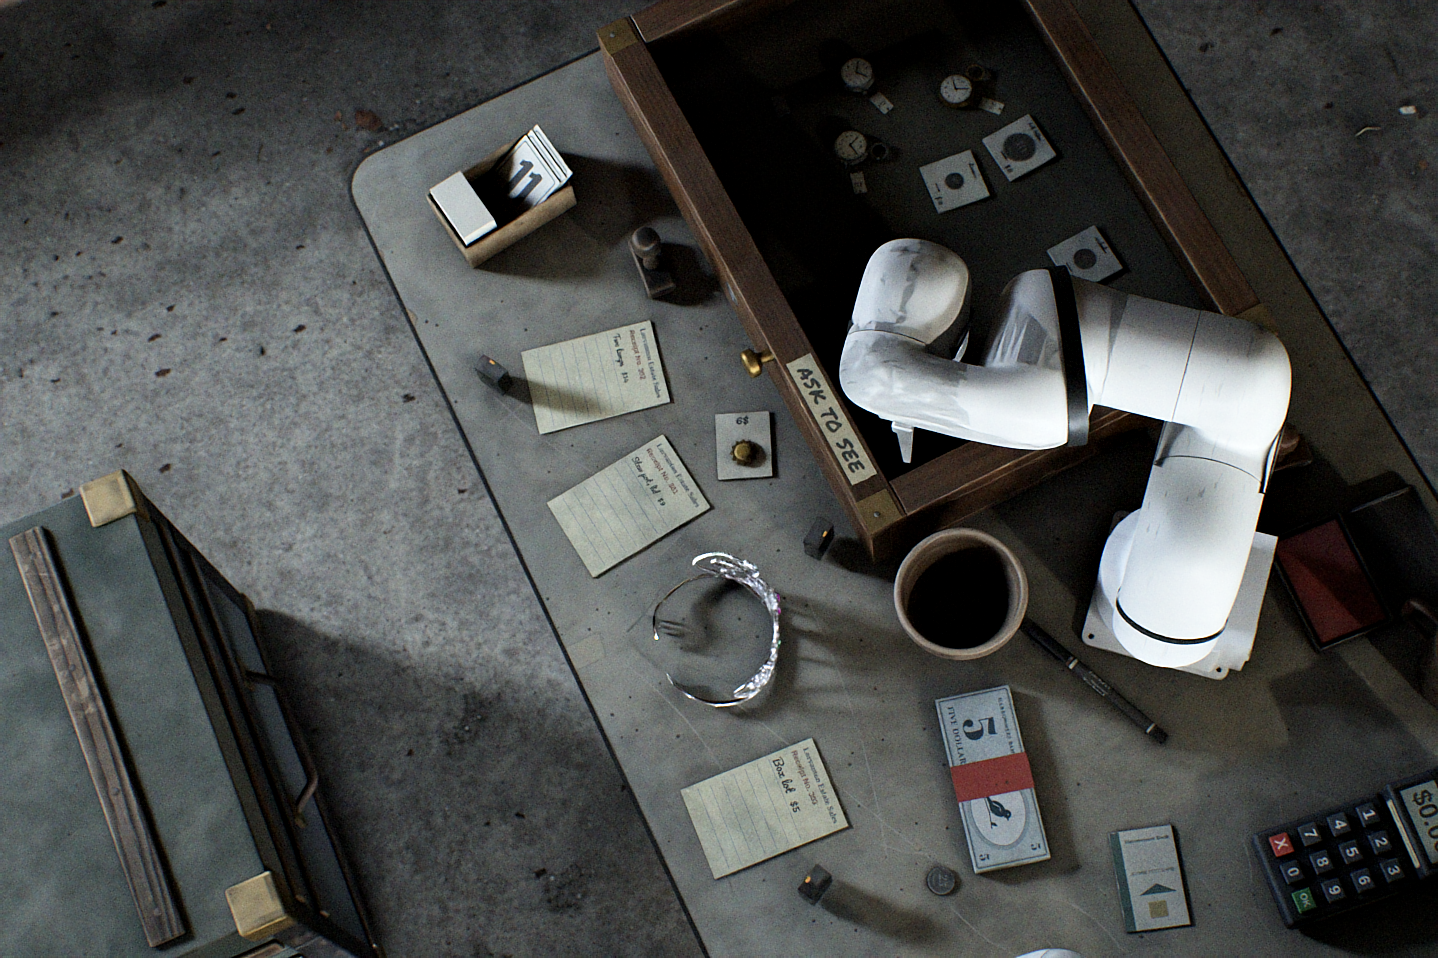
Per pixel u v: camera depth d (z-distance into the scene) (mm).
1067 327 1641
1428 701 2110
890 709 2153
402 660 2981
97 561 2507
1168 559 1690
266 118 3237
